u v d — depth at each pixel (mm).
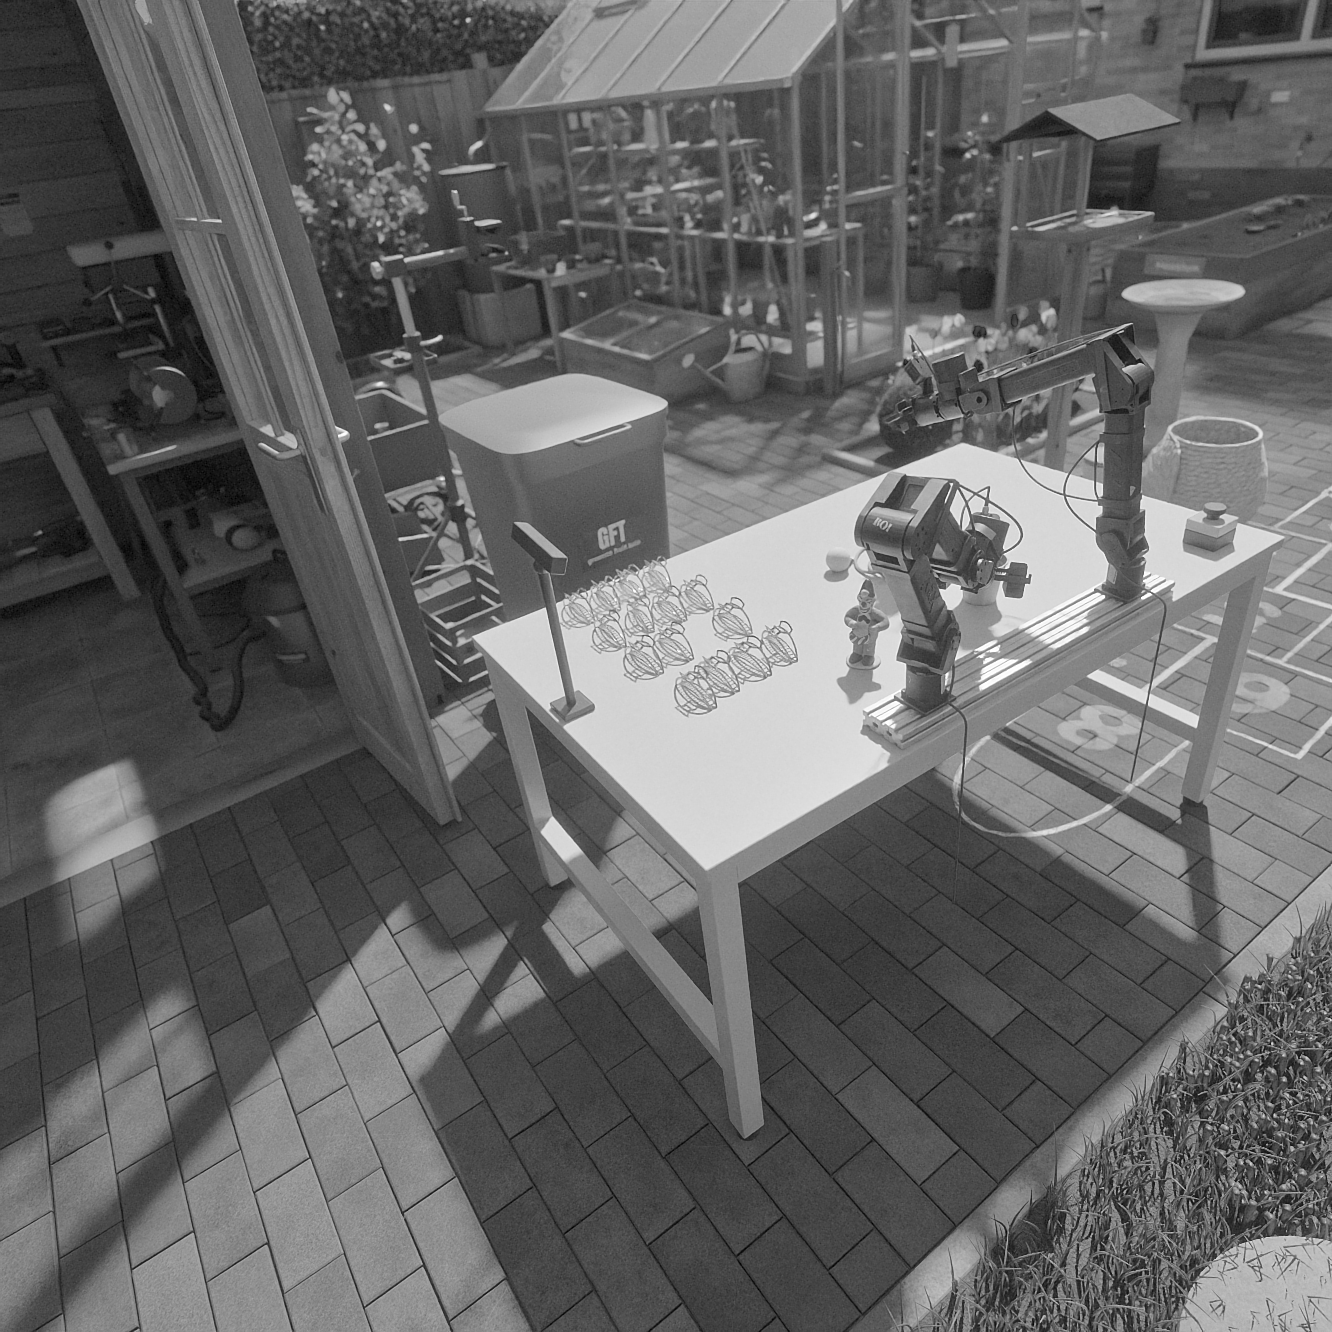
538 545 1404
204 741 2930
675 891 2171
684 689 1618
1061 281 6919
